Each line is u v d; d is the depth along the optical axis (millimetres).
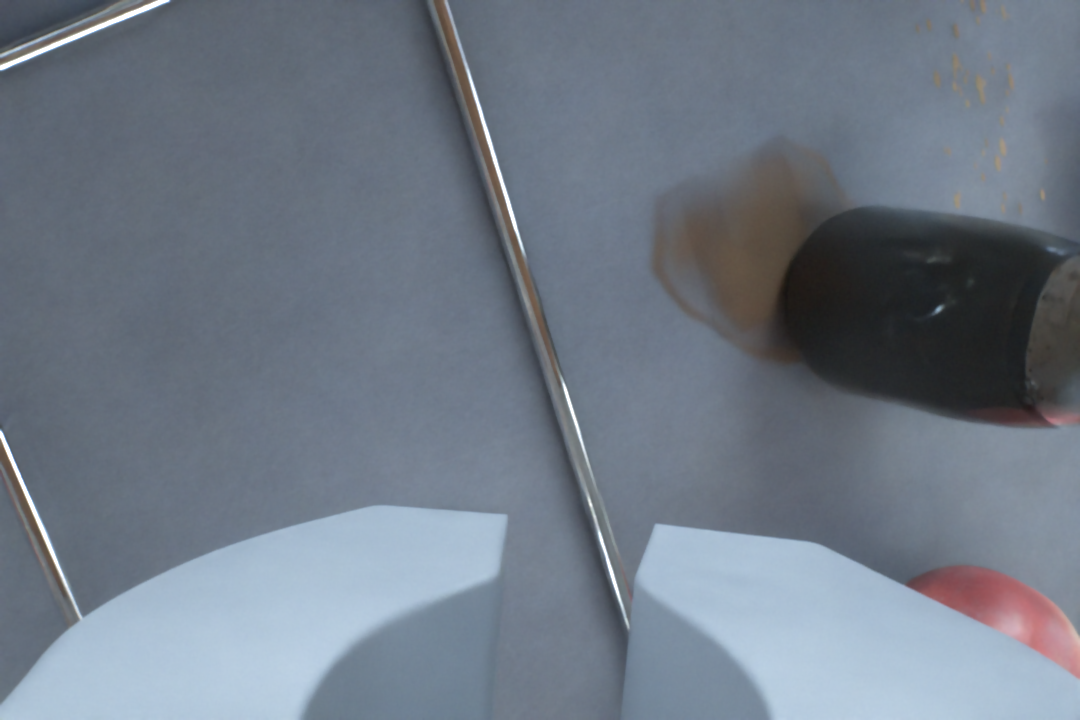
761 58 564
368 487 509
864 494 618
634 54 537
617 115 537
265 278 482
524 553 542
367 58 488
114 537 469
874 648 116
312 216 487
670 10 541
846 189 592
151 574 476
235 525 488
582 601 557
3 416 447
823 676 109
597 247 540
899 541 631
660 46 541
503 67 512
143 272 462
